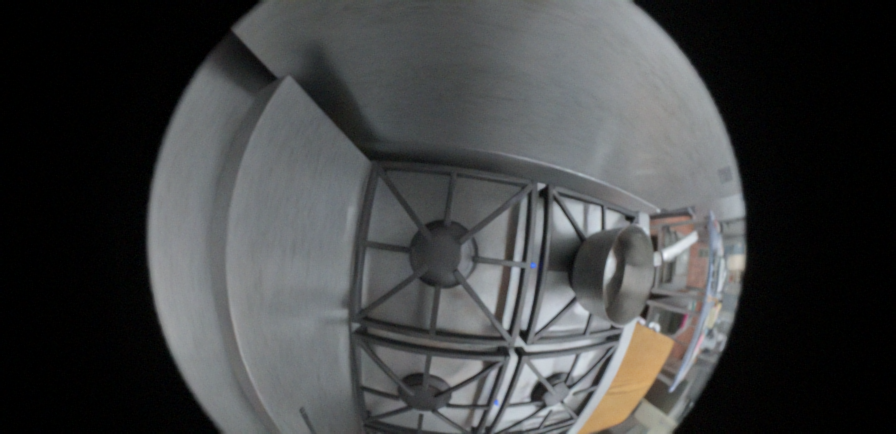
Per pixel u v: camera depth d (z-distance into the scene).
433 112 0.221
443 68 0.140
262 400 0.067
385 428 0.255
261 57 0.055
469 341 0.268
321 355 0.209
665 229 0.889
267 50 0.051
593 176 0.293
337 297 0.271
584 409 0.245
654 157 0.146
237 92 0.068
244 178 0.086
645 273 0.204
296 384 0.135
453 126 0.250
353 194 0.293
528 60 0.109
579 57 0.080
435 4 0.061
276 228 0.137
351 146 0.252
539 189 0.322
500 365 0.264
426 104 0.204
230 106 0.069
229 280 0.076
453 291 0.314
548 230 0.276
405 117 0.236
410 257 0.303
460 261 0.288
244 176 0.085
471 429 0.281
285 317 0.147
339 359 0.262
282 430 0.065
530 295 0.311
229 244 0.078
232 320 0.071
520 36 0.083
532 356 0.264
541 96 0.152
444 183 0.325
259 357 0.092
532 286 0.312
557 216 0.318
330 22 0.059
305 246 0.188
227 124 0.079
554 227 0.317
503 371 0.263
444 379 0.303
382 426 0.257
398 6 0.061
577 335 0.268
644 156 0.160
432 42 0.106
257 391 0.067
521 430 0.260
